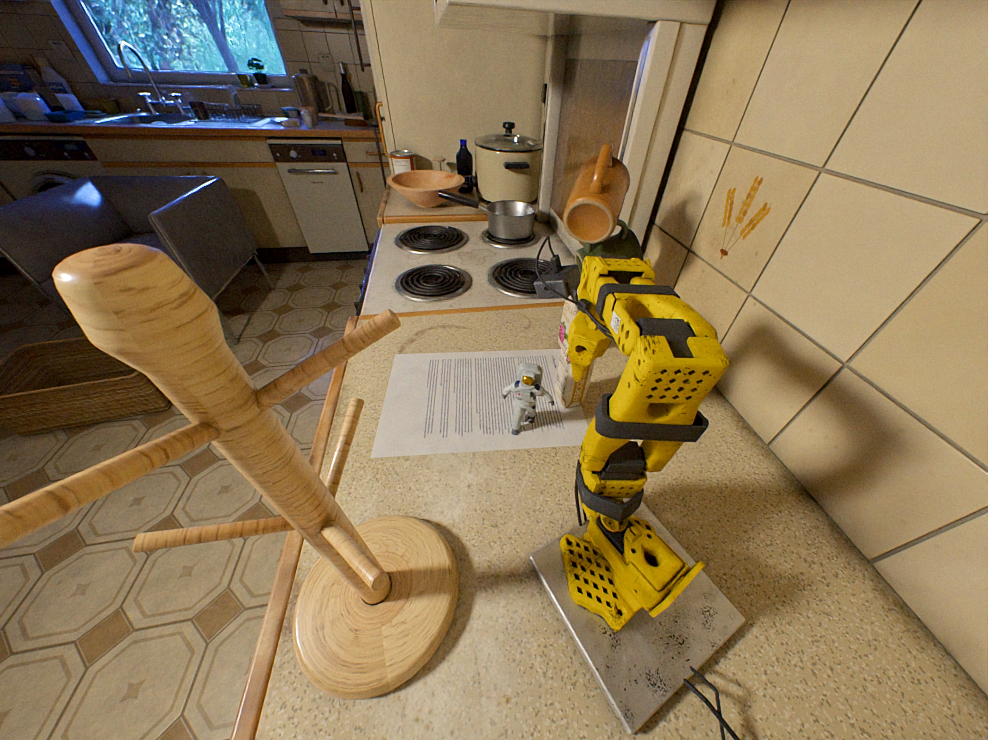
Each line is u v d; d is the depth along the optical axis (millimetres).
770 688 287
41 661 953
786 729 269
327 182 2374
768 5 406
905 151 301
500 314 688
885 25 306
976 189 264
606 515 298
